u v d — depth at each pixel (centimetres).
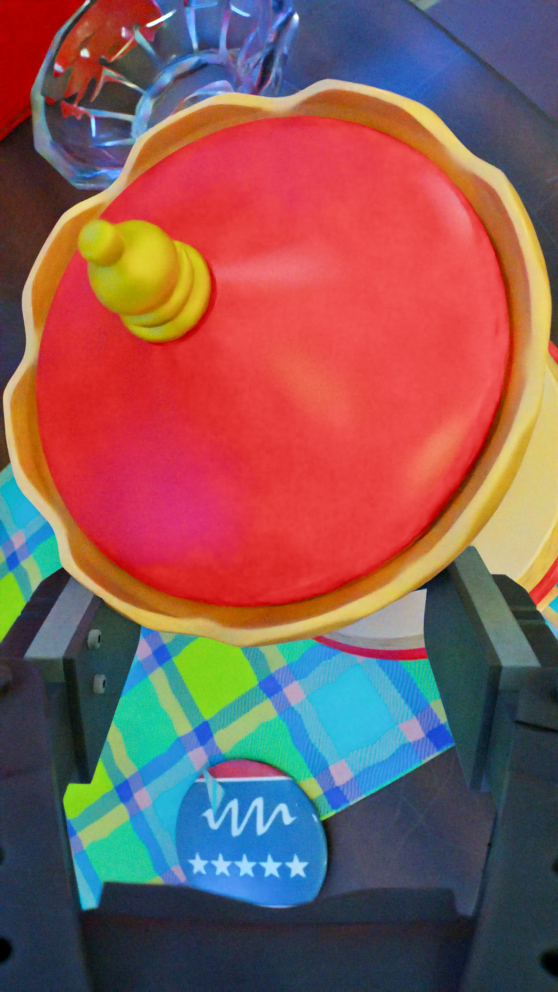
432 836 21.6
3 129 33.4
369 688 23.0
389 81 26.3
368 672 23.1
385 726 22.6
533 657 8.9
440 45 25.7
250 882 23.0
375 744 22.7
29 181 32.8
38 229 32.0
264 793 23.3
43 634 9.3
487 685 8.8
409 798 22.1
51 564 28.7
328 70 27.4
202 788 24.2
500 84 24.6
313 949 5.2
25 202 32.7
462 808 21.4
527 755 7.1
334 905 5.7
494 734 9.0
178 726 25.4
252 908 5.7
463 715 10.0
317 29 27.9
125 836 25.6
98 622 9.9
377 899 5.8
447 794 21.7
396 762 22.3
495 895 5.0
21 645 9.7
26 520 29.6
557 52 53.0
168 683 25.9
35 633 10.0
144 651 26.5
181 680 25.7
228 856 23.4
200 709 25.2
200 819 24.1
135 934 5.3
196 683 25.4
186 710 25.4
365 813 22.5
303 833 22.7
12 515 29.9
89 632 9.4
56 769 8.6
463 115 24.9
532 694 8.0
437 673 11.7
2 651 9.6
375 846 22.2
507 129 24.2
